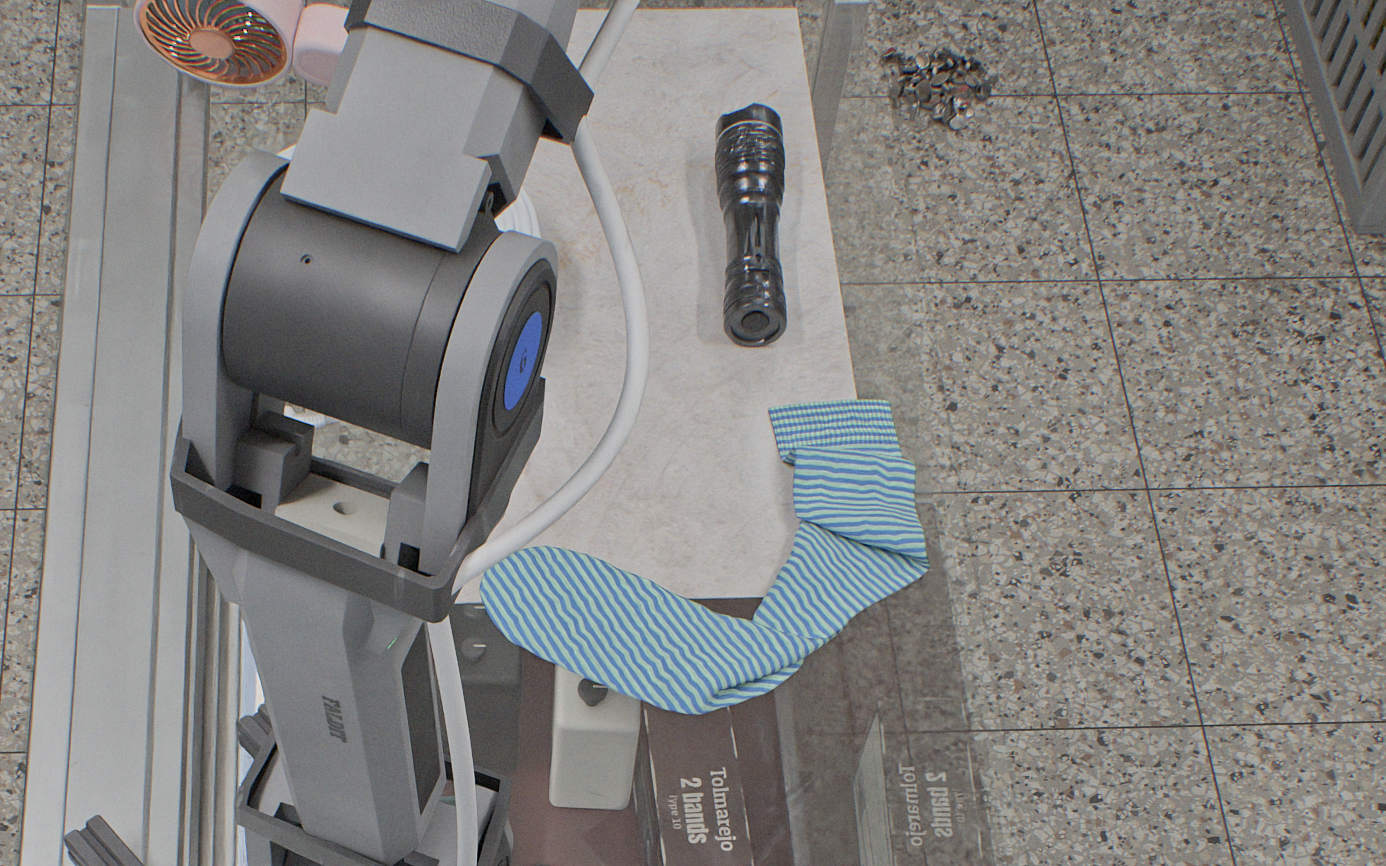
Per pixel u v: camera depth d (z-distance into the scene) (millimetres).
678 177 1198
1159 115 2591
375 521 605
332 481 618
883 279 2451
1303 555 2276
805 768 2133
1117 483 2317
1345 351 2416
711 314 1150
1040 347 2408
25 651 2177
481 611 1489
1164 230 2499
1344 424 2365
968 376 2384
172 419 1126
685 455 1103
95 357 1139
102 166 1205
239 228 545
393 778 687
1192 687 2192
